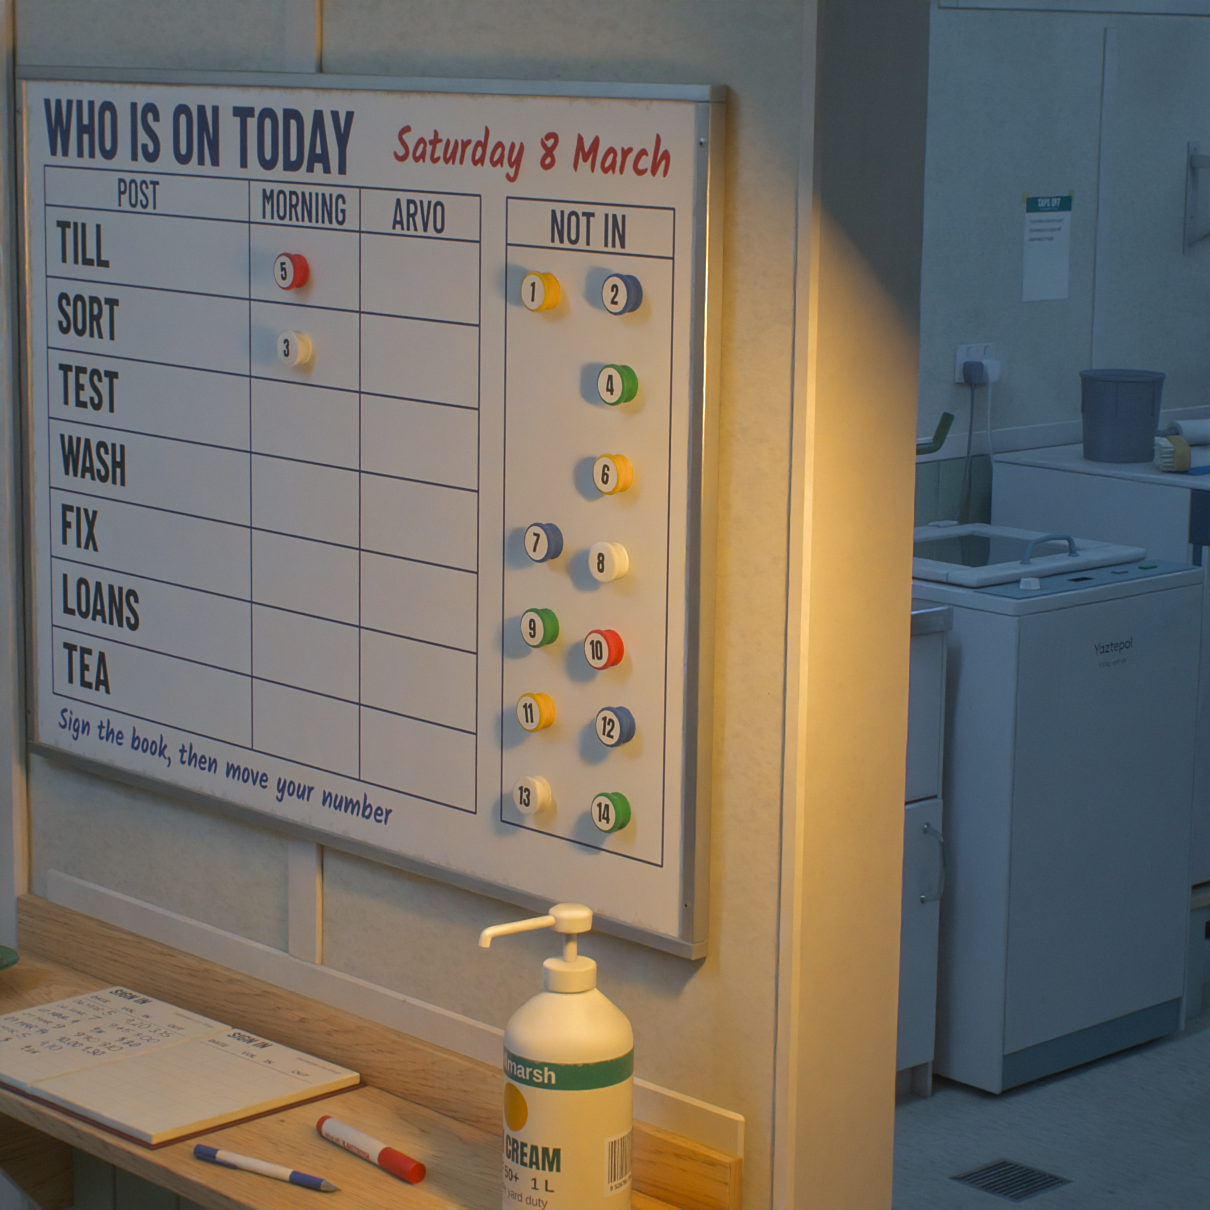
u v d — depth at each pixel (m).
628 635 2.238
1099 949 5.680
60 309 2.721
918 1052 5.508
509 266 2.287
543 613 2.285
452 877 2.407
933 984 5.511
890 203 2.120
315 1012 2.557
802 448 2.103
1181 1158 5.283
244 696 2.586
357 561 2.456
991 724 5.443
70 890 2.828
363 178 2.398
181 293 2.588
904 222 2.133
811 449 2.101
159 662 2.671
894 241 2.129
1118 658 5.597
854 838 2.187
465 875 2.396
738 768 2.192
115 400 2.675
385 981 2.514
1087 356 6.451
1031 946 5.536
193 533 2.613
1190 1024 6.012
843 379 2.112
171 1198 2.768
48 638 2.793
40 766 2.853
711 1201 2.235
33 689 2.813
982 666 5.444
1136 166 6.477
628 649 2.240
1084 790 5.581
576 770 2.295
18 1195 2.935
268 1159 2.347
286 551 2.522
